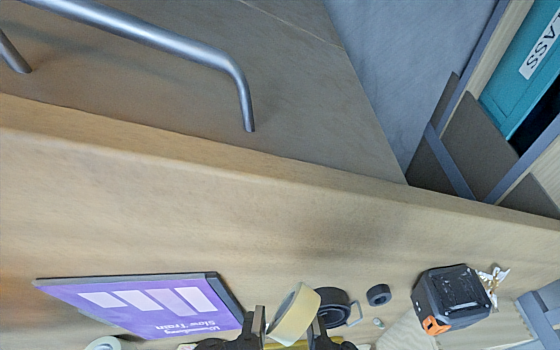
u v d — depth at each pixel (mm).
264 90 204
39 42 137
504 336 438
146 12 189
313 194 155
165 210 141
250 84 200
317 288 271
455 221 217
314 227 182
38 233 135
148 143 117
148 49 170
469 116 588
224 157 132
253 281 230
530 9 475
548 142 436
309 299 144
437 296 273
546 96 639
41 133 99
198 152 127
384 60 568
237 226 164
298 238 189
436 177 726
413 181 837
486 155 559
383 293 297
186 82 170
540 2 458
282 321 135
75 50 144
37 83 125
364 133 240
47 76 129
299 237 189
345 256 228
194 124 155
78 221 134
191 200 139
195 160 124
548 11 448
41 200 120
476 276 292
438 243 245
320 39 310
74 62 140
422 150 770
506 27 495
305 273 238
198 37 202
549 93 633
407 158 824
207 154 129
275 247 193
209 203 143
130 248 160
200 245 172
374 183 179
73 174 113
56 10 110
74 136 104
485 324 432
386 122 699
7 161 103
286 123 195
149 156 115
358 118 249
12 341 228
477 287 285
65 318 214
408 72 601
